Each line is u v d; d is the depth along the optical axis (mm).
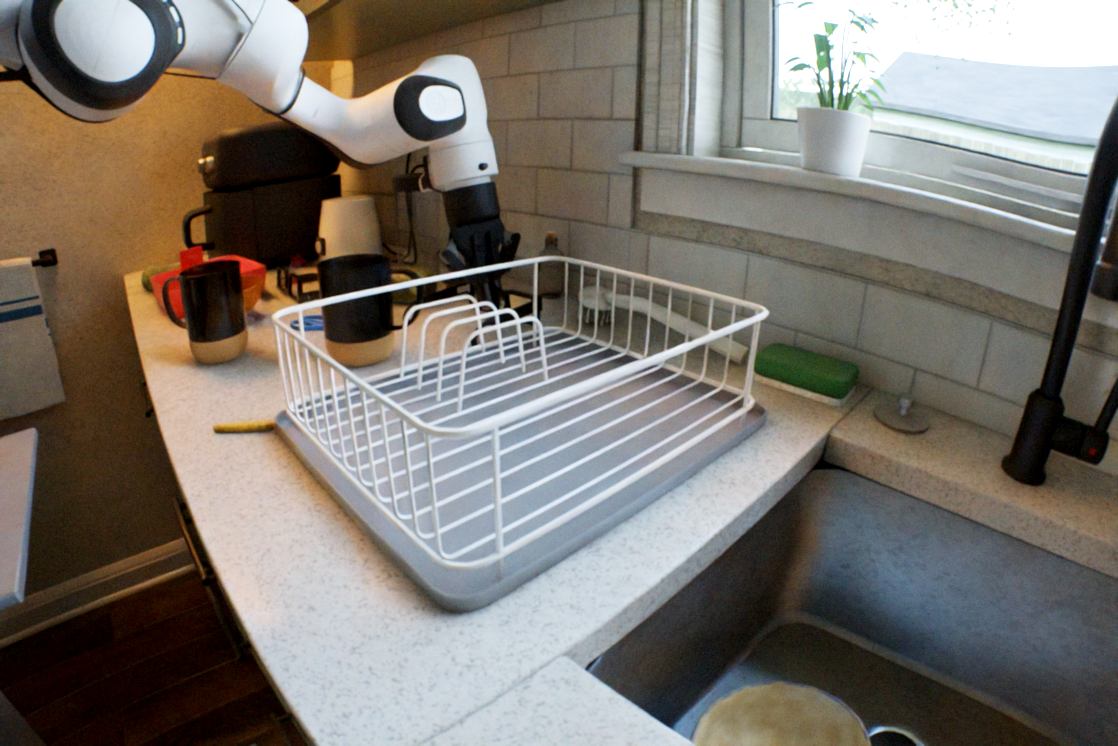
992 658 404
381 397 306
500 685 257
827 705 389
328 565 329
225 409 512
